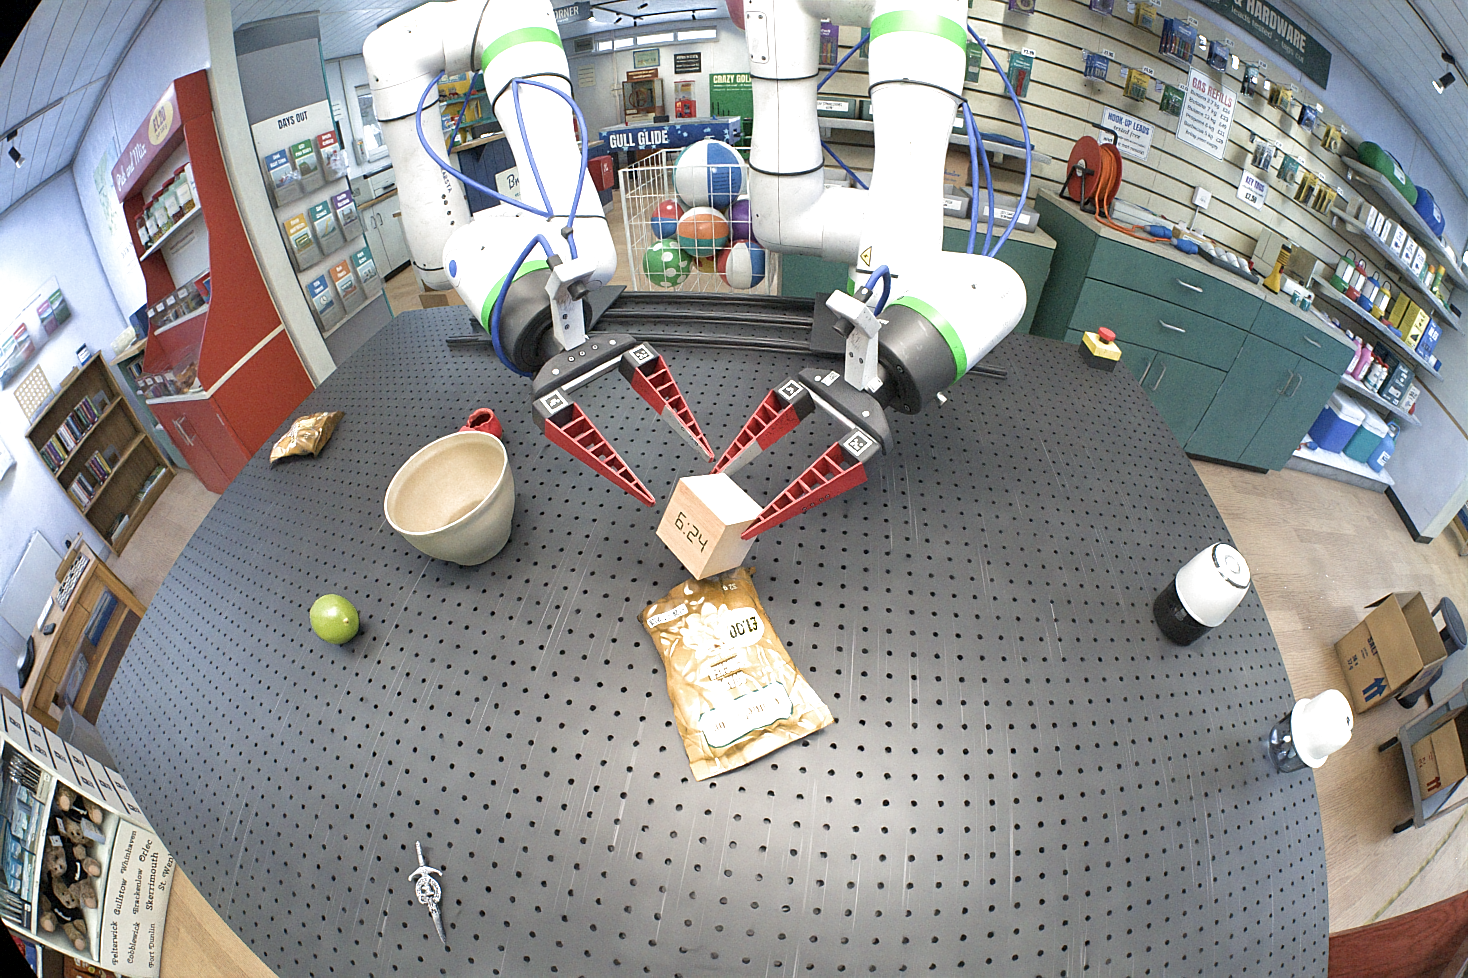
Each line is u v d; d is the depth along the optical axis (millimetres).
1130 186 1410
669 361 823
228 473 1227
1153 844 289
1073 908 266
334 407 772
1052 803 340
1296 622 1107
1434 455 1096
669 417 465
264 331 1101
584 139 442
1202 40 809
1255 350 1232
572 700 420
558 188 495
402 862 282
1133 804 323
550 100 466
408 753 359
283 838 256
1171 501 602
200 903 382
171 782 231
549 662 445
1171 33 800
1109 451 680
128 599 855
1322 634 1044
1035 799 345
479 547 481
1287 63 657
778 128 579
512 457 654
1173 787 324
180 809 215
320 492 602
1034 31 1073
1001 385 794
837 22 433
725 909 296
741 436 473
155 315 919
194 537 514
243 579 471
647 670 446
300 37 687
